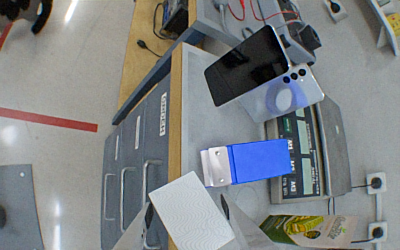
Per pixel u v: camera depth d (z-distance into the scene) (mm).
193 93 364
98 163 1061
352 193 579
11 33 883
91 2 1243
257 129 443
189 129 340
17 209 748
